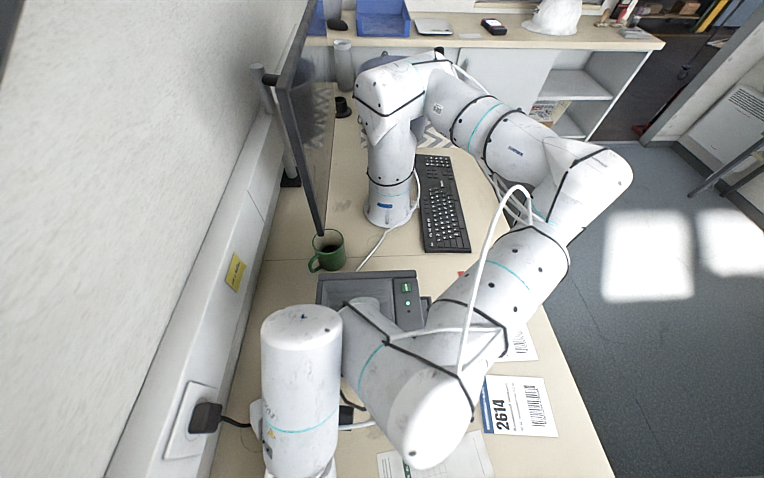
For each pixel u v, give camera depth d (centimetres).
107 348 30.8
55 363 25.7
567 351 133.9
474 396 28.6
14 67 23.4
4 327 22.2
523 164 43.9
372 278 56.0
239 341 61.2
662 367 130.8
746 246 176.9
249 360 59.5
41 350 24.7
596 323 142.9
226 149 58.1
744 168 191.0
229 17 61.2
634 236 179.1
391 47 130.6
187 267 44.6
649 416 118.6
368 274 56.2
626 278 159.8
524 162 43.7
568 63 178.3
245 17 69.5
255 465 49.1
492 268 35.9
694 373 129.6
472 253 78.4
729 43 181.9
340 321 34.1
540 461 50.7
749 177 189.1
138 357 34.8
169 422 33.2
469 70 139.5
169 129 41.5
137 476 29.8
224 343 46.1
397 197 75.0
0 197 22.2
